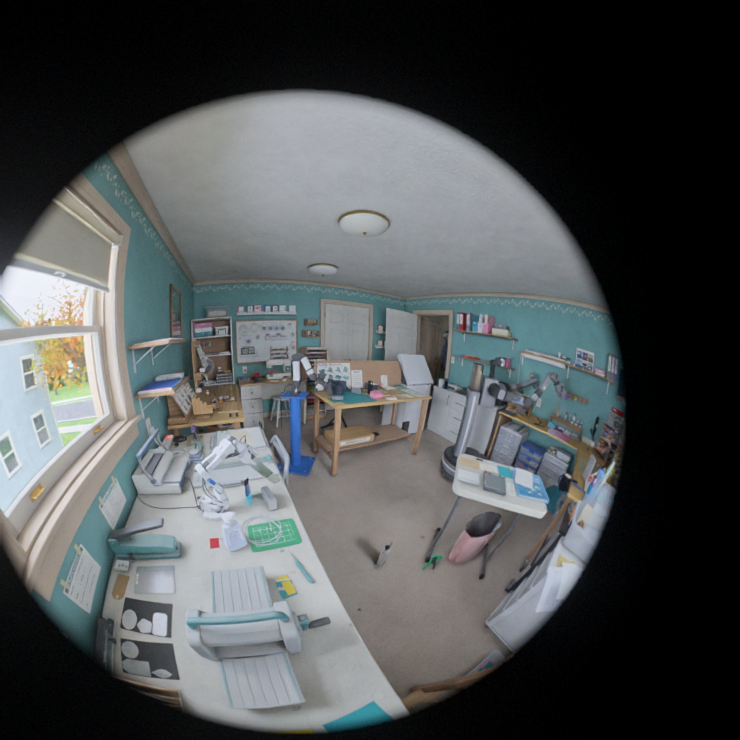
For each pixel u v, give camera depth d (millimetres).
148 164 346
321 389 2474
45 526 224
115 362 795
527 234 528
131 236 681
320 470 2377
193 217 1022
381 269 2377
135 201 555
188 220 1046
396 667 471
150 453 1015
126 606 324
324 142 418
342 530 1555
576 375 1071
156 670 164
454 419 2771
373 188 761
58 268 278
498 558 943
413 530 1463
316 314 3578
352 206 1012
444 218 871
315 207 1066
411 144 314
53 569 179
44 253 183
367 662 259
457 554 1043
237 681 184
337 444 2145
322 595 486
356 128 296
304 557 627
